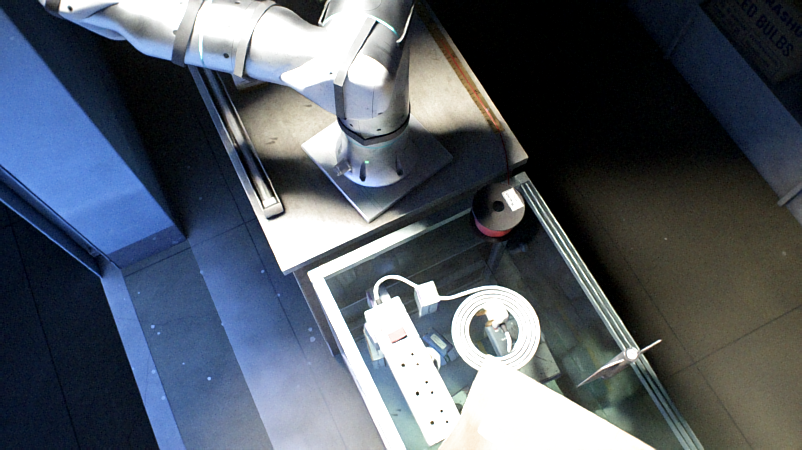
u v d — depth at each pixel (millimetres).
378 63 900
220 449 1985
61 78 1435
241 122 1315
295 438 1994
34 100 1428
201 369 2075
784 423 1991
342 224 1272
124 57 2520
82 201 1801
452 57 1408
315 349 2094
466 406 1105
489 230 1232
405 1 956
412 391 1116
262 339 2108
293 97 1380
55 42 1553
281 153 1331
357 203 1274
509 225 1202
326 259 1322
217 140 2380
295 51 904
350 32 901
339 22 913
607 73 2464
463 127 1348
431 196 1292
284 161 1325
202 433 2003
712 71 2300
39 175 1635
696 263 2183
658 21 2447
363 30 900
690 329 2101
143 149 2186
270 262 2204
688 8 2276
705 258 2189
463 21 2561
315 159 1310
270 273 2190
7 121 1443
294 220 1277
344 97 926
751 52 2103
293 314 2137
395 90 1054
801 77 2091
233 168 2337
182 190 2308
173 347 2102
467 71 1399
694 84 2414
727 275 2166
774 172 2236
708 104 2391
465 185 1299
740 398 2020
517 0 2596
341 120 1154
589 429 1122
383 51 908
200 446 1989
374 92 902
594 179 2302
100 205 1853
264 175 1311
